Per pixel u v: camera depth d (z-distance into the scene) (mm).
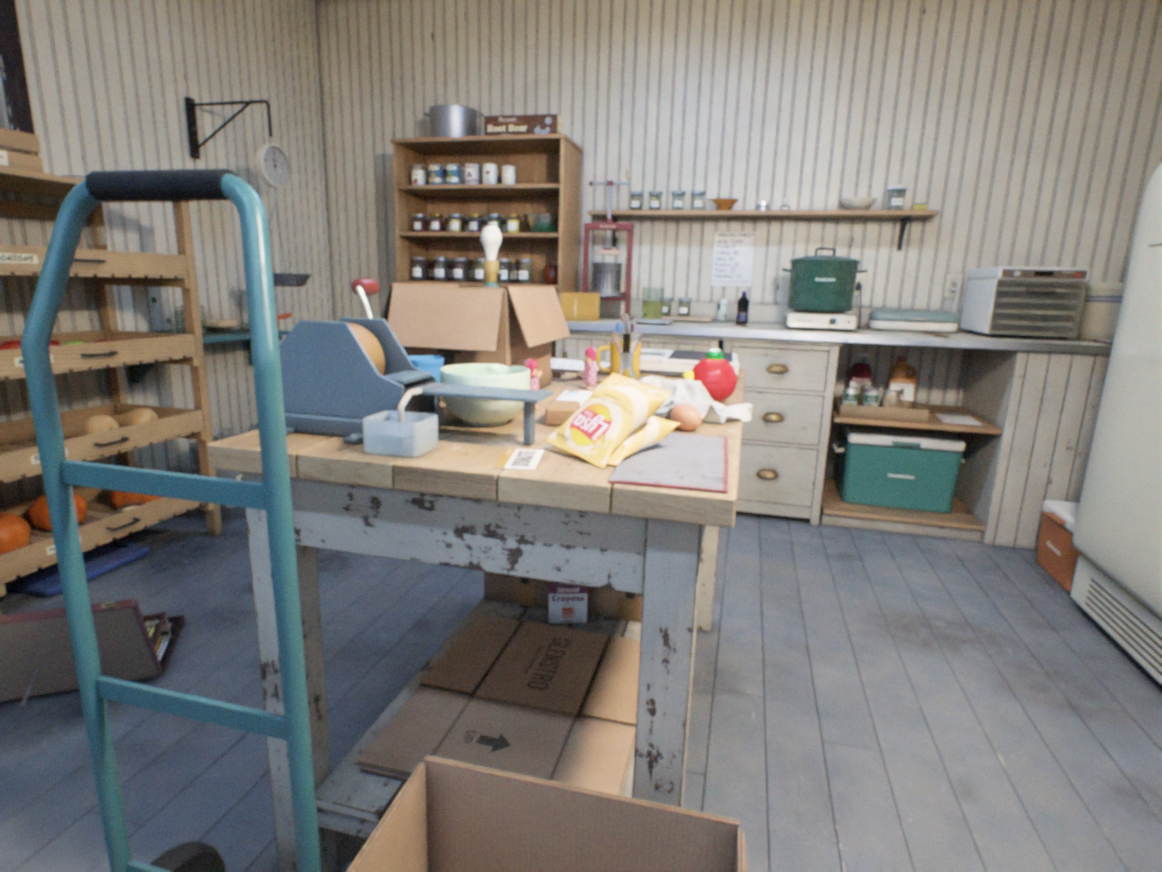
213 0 3054
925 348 3314
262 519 991
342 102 3823
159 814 1322
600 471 853
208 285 3161
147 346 2333
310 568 1051
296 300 3781
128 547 2527
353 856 1238
